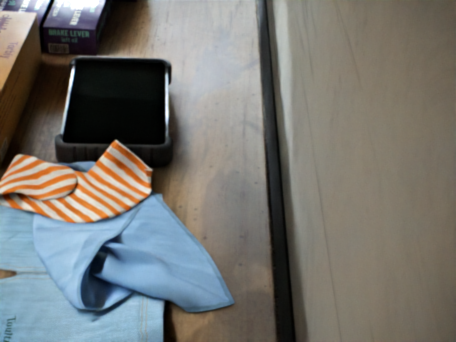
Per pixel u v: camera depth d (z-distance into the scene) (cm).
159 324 72.3
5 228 84.1
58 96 107.0
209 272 80.6
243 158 97.3
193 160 96.5
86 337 72.2
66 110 97.6
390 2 48.5
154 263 79.4
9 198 87.7
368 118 53.6
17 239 83.1
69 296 75.2
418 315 39.3
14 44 101.4
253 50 120.3
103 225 85.3
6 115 95.1
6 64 97.2
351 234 57.9
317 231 75.1
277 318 103.9
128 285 76.7
